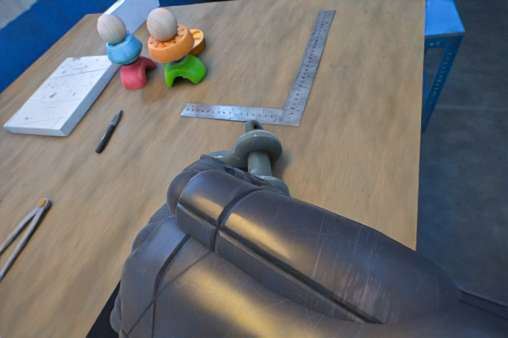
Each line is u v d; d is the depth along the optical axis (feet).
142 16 2.355
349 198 1.034
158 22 1.405
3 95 2.235
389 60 1.392
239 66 1.674
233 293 0.195
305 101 1.364
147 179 1.336
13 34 2.431
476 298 0.166
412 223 0.930
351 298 0.165
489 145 3.849
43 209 1.354
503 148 3.778
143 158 1.425
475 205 3.458
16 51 2.469
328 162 1.143
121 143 1.535
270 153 1.097
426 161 3.942
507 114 4.046
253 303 0.188
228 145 1.332
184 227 0.230
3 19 2.351
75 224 1.286
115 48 1.623
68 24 2.843
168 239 0.236
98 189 1.378
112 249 1.160
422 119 4.015
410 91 1.248
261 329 0.178
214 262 0.211
